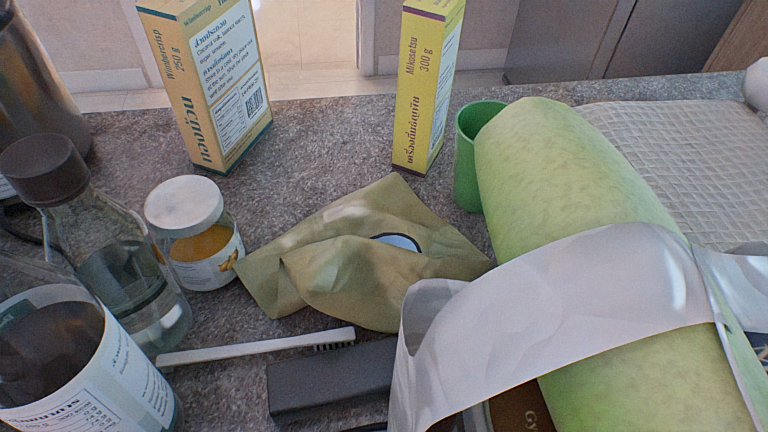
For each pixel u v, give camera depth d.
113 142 0.601
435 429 0.272
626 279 0.119
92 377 0.260
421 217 0.532
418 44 0.455
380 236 0.500
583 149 0.155
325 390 0.379
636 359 0.116
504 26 2.138
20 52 0.451
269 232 0.518
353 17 2.557
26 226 0.511
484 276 0.134
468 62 2.238
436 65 0.463
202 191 0.419
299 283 0.377
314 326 0.448
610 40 1.431
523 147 0.165
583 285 0.120
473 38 2.160
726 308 0.131
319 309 0.390
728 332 0.118
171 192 0.417
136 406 0.306
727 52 1.309
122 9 1.829
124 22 1.867
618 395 0.114
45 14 1.800
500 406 0.157
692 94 0.714
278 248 0.476
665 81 0.734
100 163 0.576
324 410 0.385
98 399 0.271
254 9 2.575
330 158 0.596
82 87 2.032
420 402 0.158
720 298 0.133
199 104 0.491
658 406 0.109
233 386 0.409
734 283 0.164
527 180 0.157
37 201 0.281
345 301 0.392
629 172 0.157
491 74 2.253
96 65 1.981
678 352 0.112
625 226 0.128
